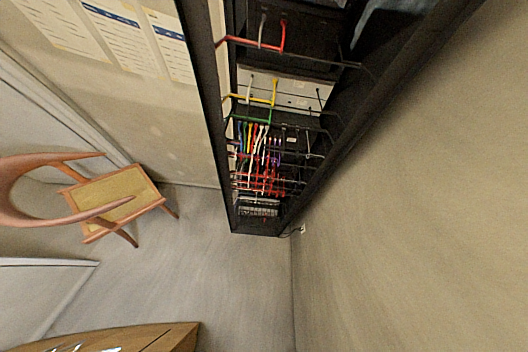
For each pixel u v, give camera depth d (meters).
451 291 0.431
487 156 0.398
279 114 0.783
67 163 1.570
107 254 1.560
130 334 1.085
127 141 1.462
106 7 0.786
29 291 1.161
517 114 0.378
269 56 0.641
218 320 1.399
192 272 1.554
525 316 0.350
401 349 0.539
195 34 0.376
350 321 0.753
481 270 0.390
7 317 1.120
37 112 1.141
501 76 0.410
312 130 0.722
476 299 0.397
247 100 0.584
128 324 1.338
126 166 1.653
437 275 0.455
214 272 1.578
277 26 0.573
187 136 1.361
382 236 0.618
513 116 0.381
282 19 0.550
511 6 0.432
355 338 0.720
